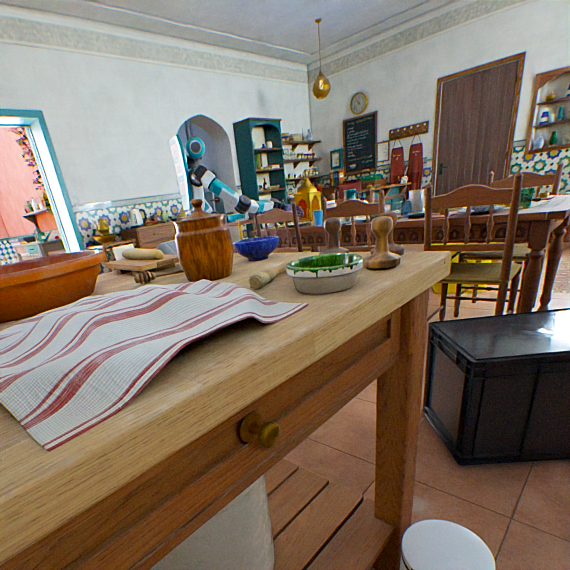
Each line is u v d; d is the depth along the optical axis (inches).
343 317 17.15
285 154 244.23
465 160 206.54
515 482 47.89
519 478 48.39
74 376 11.77
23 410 11.42
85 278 27.61
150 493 13.93
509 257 69.54
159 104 180.15
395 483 33.02
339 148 252.77
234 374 12.79
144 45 169.18
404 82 211.76
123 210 178.73
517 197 64.42
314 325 15.77
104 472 9.96
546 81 172.27
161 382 12.58
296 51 220.76
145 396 11.78
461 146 205.27
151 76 174.53
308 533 36.11
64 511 9.37
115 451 10.07
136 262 36.57
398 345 27.10
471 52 186.88
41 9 138.92
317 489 41.30
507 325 53.28
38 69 143.17
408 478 33.06
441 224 78.57
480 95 191.16
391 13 190.46
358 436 61.59
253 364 13.37
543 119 179.47
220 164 226.47
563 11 158.93
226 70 202.58
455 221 76.52
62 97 150.80
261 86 222.20
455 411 52.29
